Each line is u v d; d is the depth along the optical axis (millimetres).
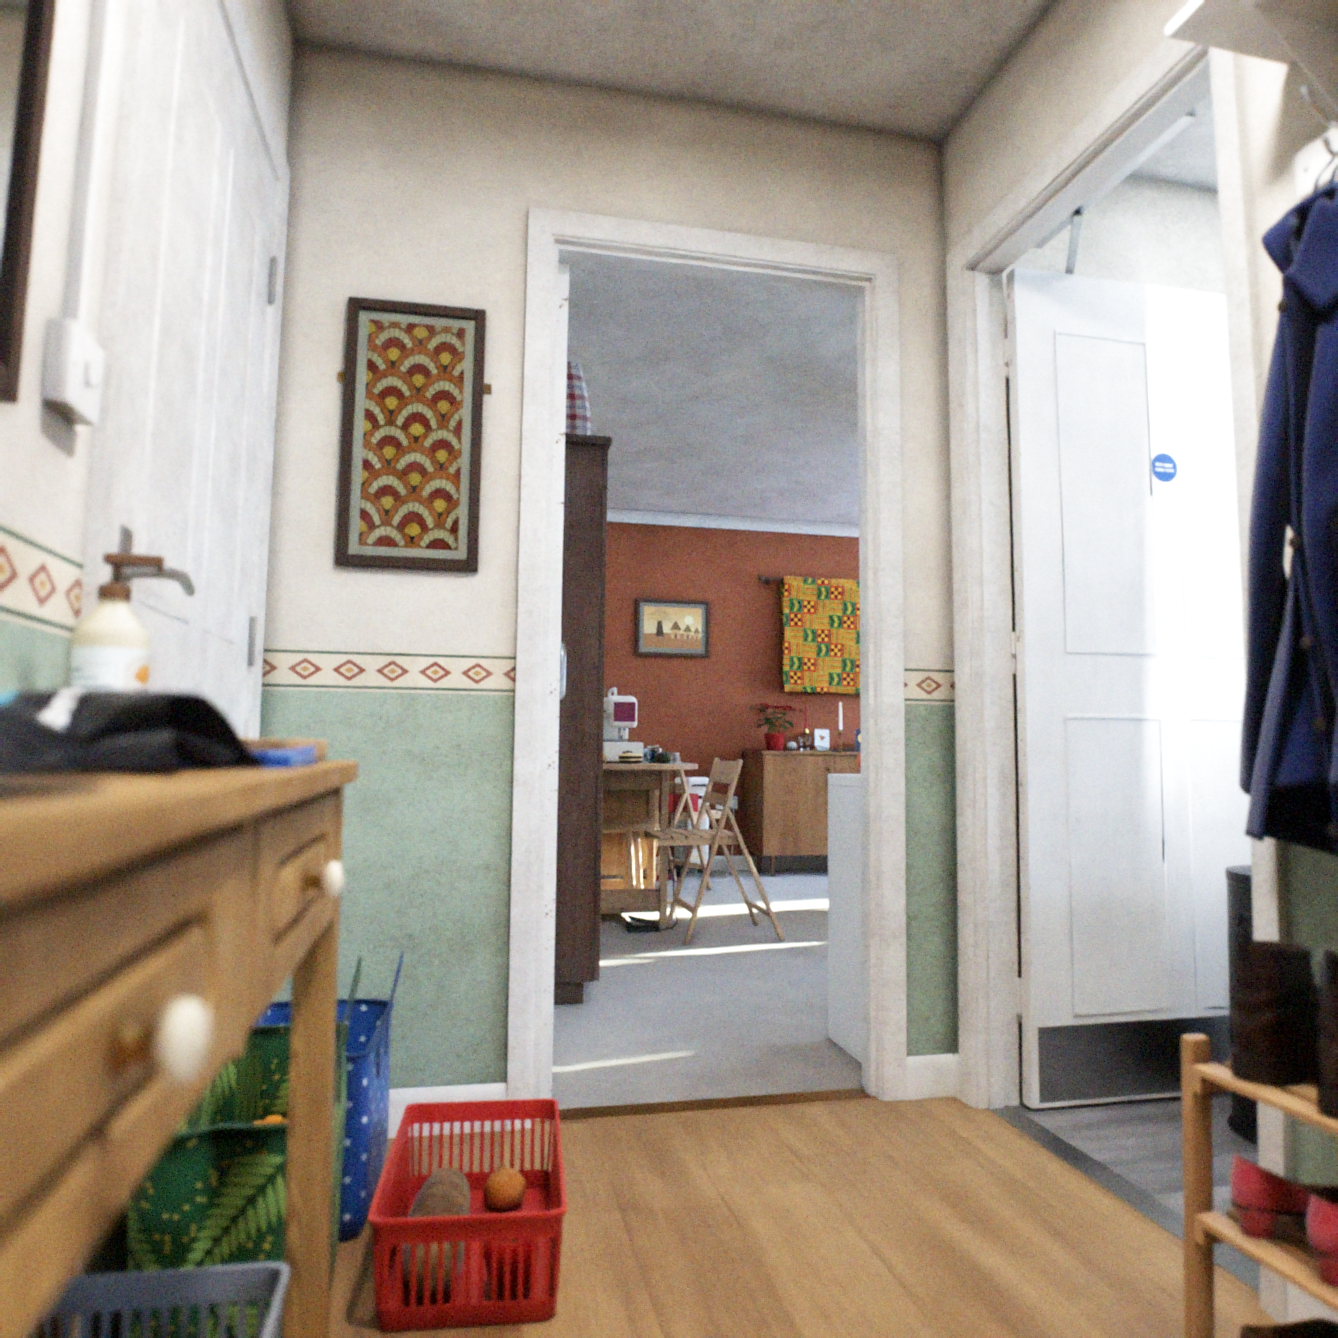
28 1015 268
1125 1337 1290
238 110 1646
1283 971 1080
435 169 2156
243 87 1672
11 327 827
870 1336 1297
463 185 2167
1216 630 2318
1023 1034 2168
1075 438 2287
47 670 969
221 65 1523
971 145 2297
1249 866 2076
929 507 2352
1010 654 2255
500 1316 1313
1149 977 2205
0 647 866
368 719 2025
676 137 2290
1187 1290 1135
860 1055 2465
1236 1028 1100
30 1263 270
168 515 1353
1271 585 1195
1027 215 2078
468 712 2072
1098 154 1853
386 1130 1768
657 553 6436
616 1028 2749
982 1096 2147
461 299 2144
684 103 2302
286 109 2053
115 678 906
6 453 864
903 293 2387
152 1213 1072
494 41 2108
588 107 2248
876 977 2237
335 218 2098
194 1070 344
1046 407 2279
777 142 2347
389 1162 1476
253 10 1715
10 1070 259
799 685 6480
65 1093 296
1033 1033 2138
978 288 2307
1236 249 1460
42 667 957
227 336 1643
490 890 2050
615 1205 1676
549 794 2200
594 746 3077
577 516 3128
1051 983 2156
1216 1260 1482
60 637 998
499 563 2113
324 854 875
